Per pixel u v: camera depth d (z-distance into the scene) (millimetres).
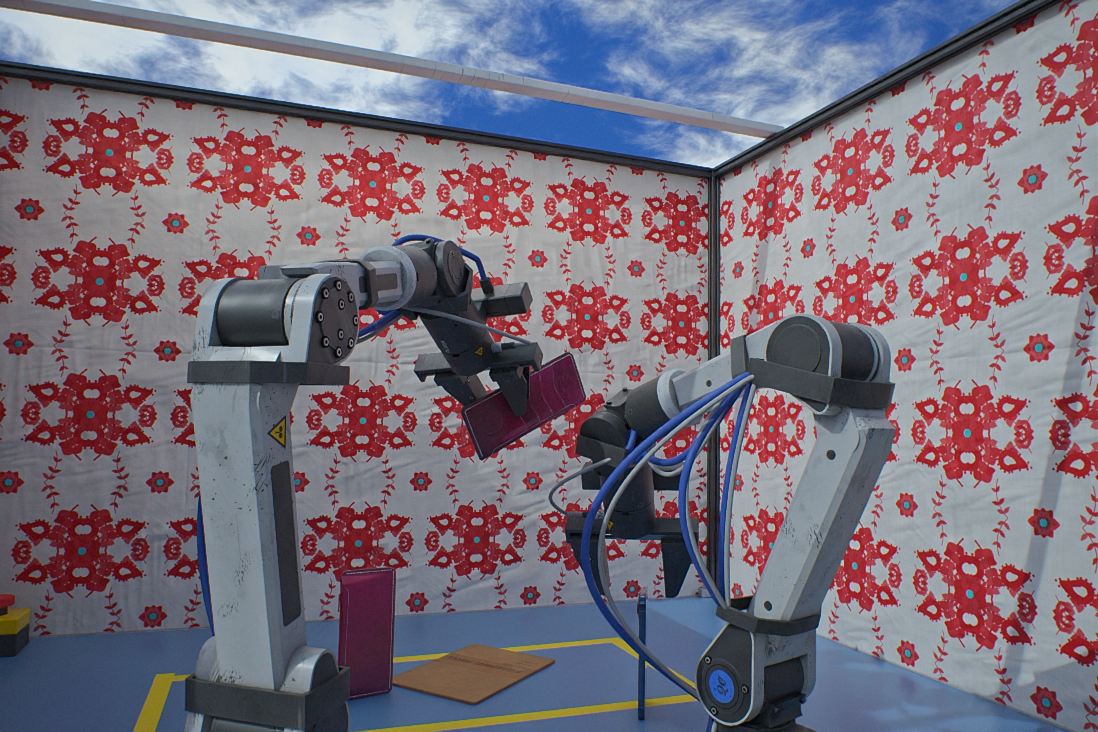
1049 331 933
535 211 1513
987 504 1002
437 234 1440
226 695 499
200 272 1289
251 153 1332
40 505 1183
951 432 1062
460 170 1464
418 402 1405
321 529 1330
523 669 1074
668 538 849
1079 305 898
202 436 484
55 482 1193
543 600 1463
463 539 1417
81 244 1229
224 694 500
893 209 1182
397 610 1365
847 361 594
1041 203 950
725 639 634
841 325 611
